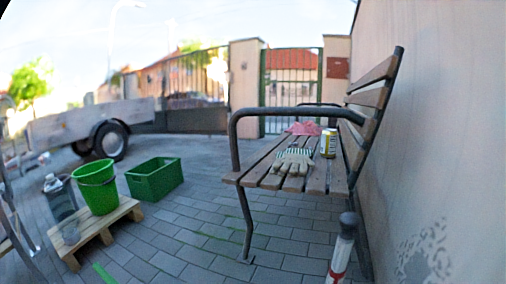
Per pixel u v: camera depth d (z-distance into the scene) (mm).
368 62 1159
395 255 507
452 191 283
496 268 132
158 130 3231
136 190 1087
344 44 2240
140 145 2703
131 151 2345
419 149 447
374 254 724
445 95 310
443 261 264
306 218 1073
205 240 845
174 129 3135
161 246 751
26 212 522
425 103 408
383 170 781
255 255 786
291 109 494
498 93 156
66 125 1118
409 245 428
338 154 813
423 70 401
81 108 1288
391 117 703
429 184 379
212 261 724
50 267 339
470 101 228
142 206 1045
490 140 184
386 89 375
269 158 734
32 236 399
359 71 1586
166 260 677
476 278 164
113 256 600
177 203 1136
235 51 2552
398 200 569
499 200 158
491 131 181
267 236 915
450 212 279
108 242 651
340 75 2408
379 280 588
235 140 565
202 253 760
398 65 394
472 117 227
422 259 344
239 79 2707
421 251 358
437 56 318
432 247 317
